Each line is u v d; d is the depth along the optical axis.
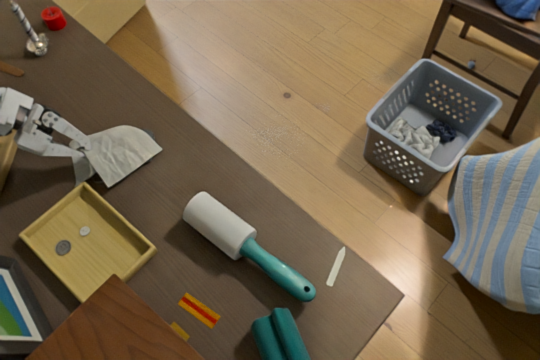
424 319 1.394
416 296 1.430
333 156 1.703
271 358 0.539
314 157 1.702
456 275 1.463
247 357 0.581
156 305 0.616
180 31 2.059
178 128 0.769
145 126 0.772
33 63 0.851
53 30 0.893
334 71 1.922
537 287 0.990
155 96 0.806
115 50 2.003
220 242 0.620
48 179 0.720
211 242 0.662
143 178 0.719
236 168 0.727
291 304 0.615
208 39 2.031
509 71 1.910
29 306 0.596
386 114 1.645
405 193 1.619
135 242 0.659
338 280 0.631
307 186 1.638
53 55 0.861
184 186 0.711
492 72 1.908
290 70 1.929
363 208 1.590
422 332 1.374
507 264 1.052
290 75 1.914
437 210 1.583
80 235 0.666
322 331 0.596
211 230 0.624
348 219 1.569
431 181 1.494
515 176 1.119
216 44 2.014
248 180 0.715
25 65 0.848
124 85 0.820
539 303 0.995
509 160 1.167
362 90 1.867
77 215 0.683
